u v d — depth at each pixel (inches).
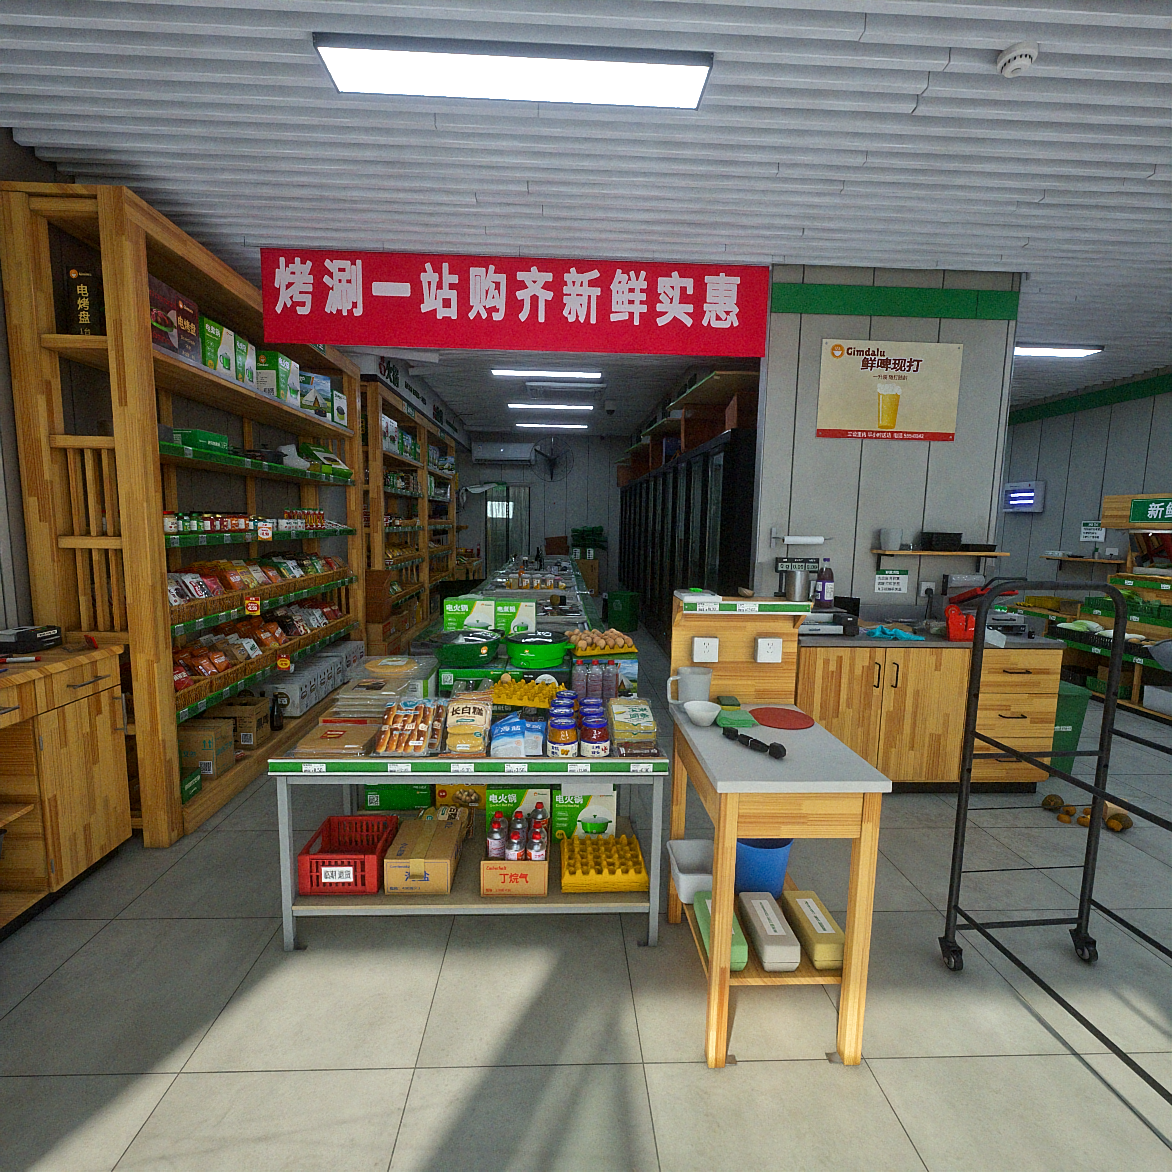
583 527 442.33
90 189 87.89
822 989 72.13
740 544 163.40
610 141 90.00
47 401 92.11
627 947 78.66
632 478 355.94
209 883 90.72
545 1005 69.02
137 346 91.18
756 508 140.35
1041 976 74.86
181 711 104.88
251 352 130.53
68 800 84.99
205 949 76.94
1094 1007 70.14
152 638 95.93
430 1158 52.30
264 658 134.94
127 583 94.75
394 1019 66.72
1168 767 141.90
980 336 136.34
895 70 75.68
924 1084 60.07
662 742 152.22
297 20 68.83
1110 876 96.76
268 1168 51.26
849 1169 52.01
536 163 93.90
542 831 81.92
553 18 66.73
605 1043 64.13
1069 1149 54.02
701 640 79.07
